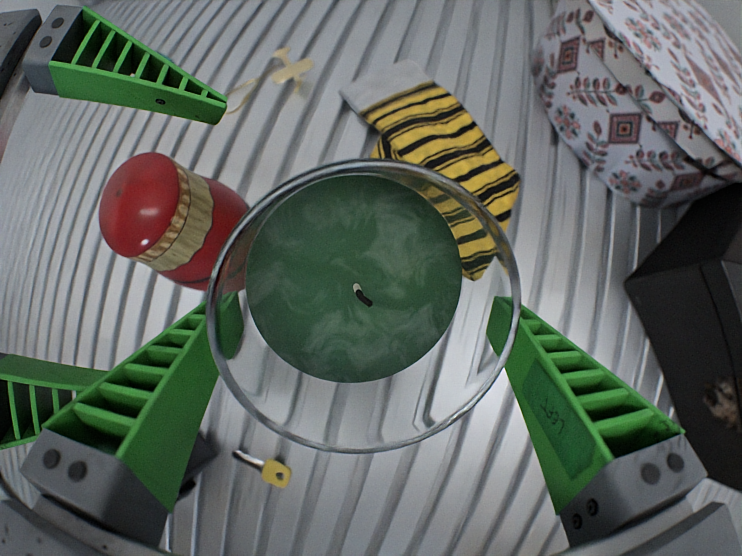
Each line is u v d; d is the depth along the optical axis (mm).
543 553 210
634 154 194
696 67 125
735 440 133
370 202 105
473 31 289
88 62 65
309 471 229
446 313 120
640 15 131
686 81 123
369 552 227
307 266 109
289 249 106
